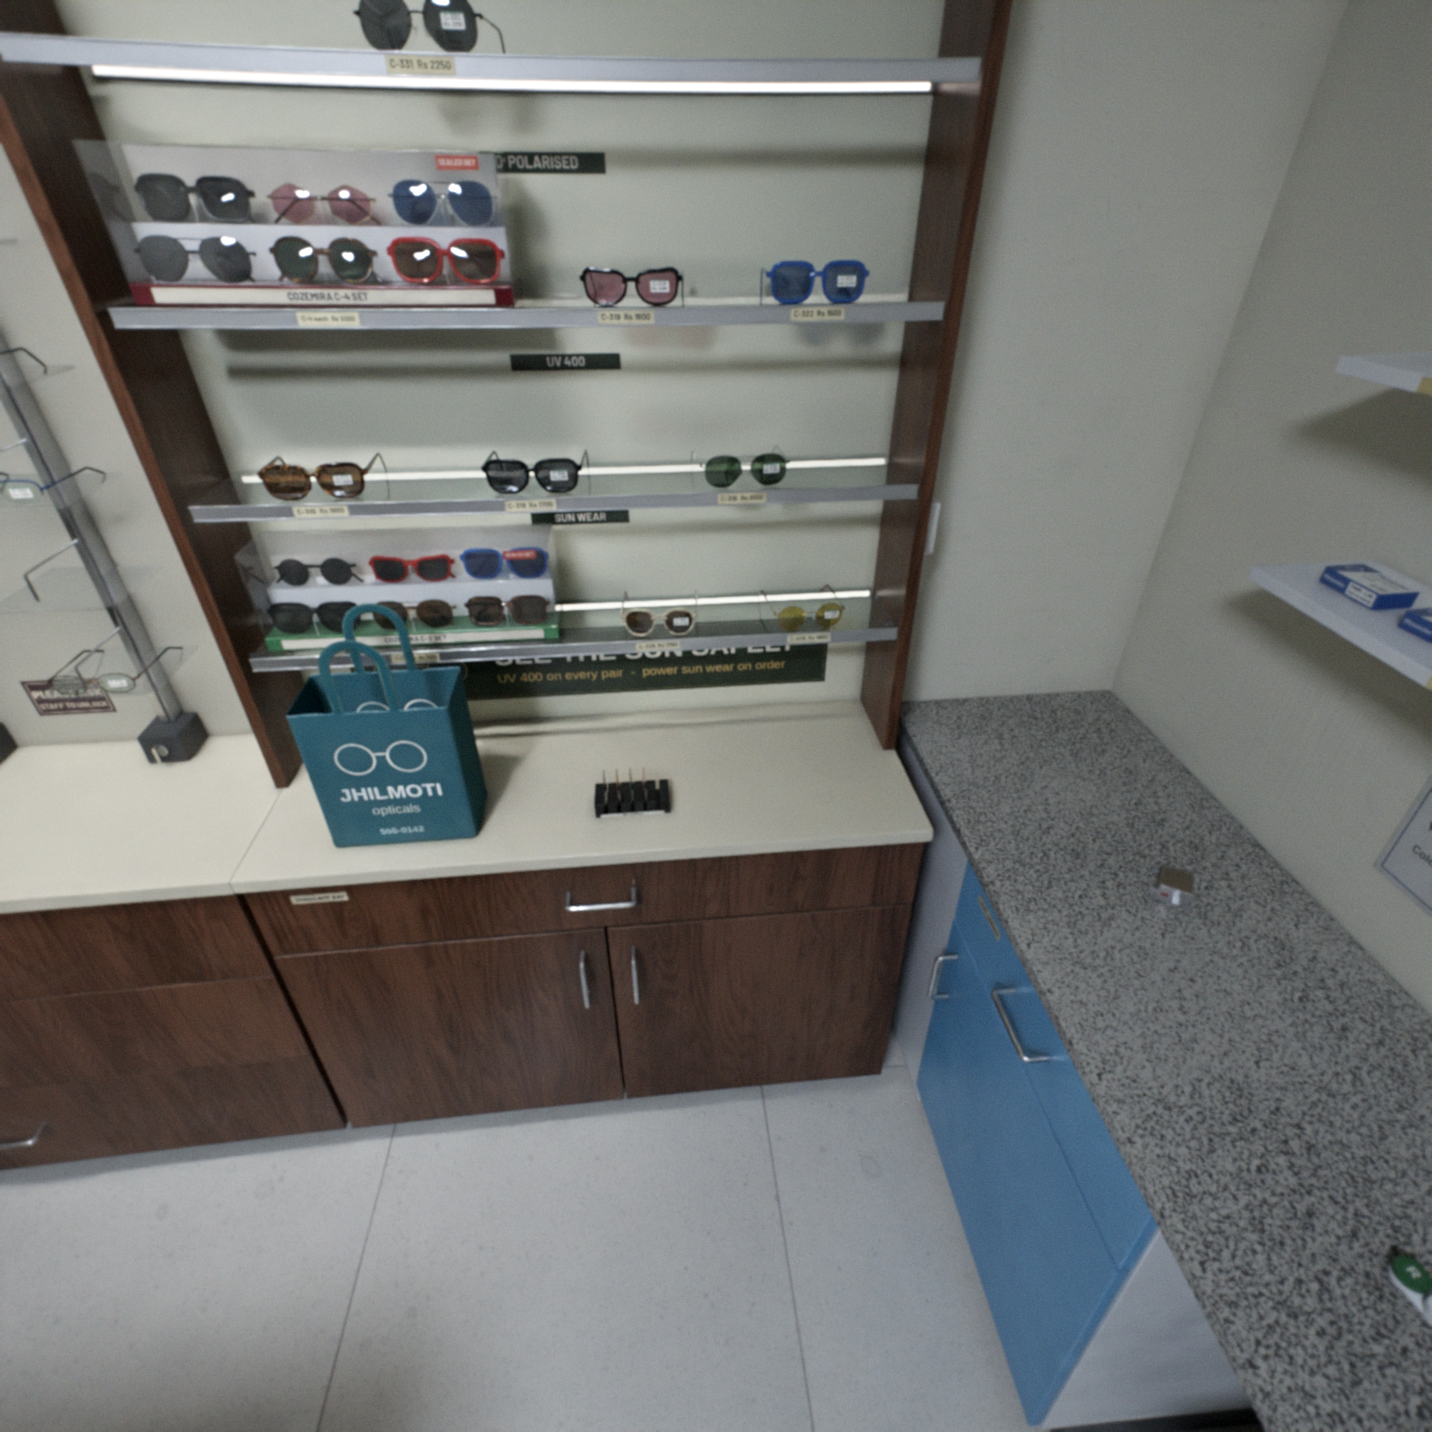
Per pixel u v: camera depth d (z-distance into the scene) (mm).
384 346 1216
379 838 1297
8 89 903
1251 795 1354
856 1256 1527
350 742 1190
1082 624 1639
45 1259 1545
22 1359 1422
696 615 1341
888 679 1455
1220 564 1395
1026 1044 1173
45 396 1213
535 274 1183
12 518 1305
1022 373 1349
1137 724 1622
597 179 1128
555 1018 1519
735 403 1311
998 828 1364
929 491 1238
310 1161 1679
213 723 1546
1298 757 1254
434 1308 1464
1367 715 1133
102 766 1484
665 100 1088
